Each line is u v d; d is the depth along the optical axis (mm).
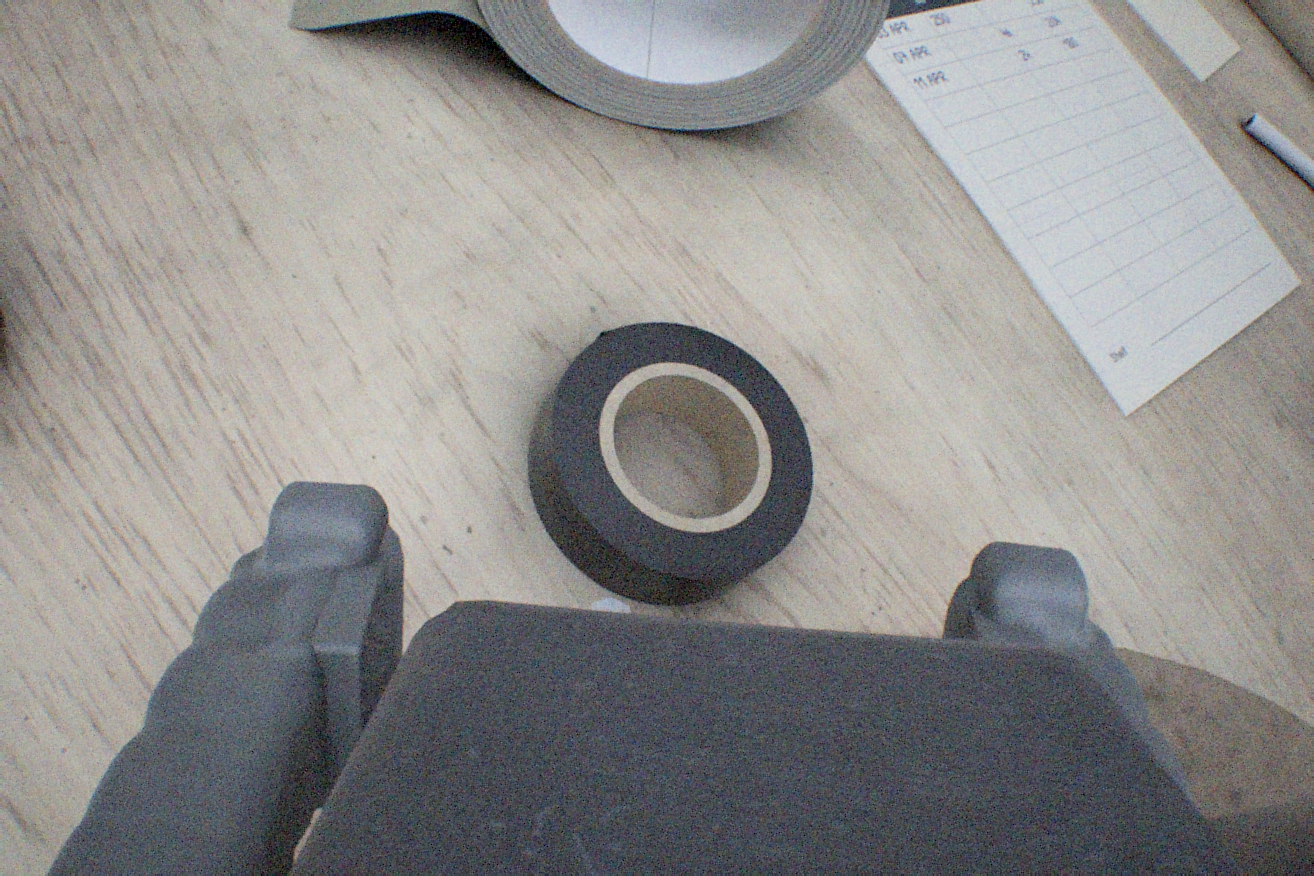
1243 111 444
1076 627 139
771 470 249
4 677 192
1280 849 166
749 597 255
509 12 271
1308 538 339
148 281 235
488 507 242
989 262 334
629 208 292
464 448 246
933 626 270
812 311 299
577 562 241
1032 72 387
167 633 207
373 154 270
